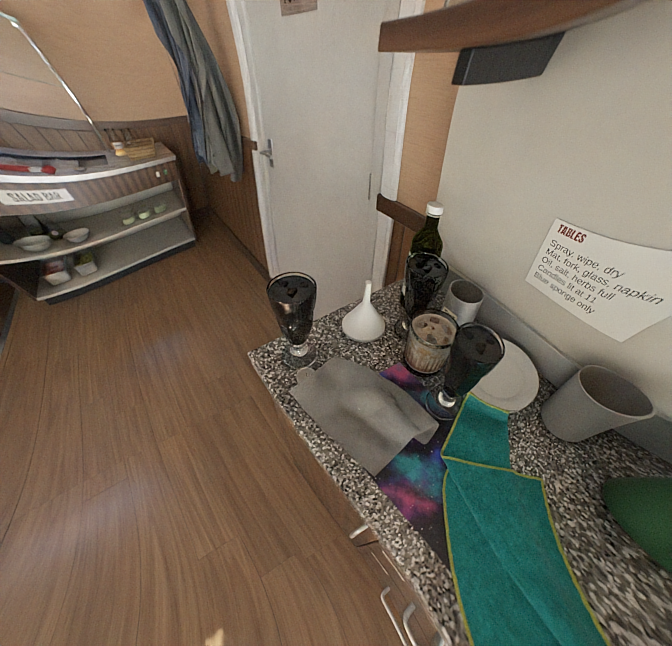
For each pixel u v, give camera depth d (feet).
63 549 3.468
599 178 1.256
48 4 5.691
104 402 4.892
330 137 3.039
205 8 3.966
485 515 1.293
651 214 1.194
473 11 0.879
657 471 1.505
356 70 2.271
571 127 1.264
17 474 4.070
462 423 1.691
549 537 1.268
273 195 5.002
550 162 1.370
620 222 1.260
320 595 3.120
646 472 1.496
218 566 3.300
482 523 1.276
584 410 1.390
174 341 5.963
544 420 1.674
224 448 4.478
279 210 5.071
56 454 4.227
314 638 2.905
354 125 2.649
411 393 1.876
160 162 6.067
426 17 0.982
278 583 3.196
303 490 4.073
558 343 1.770
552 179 1.395
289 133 3.663
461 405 1.790
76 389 5.056
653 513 1.225
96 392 5.029
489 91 1.455
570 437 1.548
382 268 3.278
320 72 2.629
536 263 1.689
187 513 3.724
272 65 3.225
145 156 6.093
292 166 4.022
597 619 1.141
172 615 3.042
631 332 1.391
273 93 3.494
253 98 3.891
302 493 4.041
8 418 4.670
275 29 2.906
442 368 2.015
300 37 2.642
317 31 2.436
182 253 8.217
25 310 6.617
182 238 8.069
